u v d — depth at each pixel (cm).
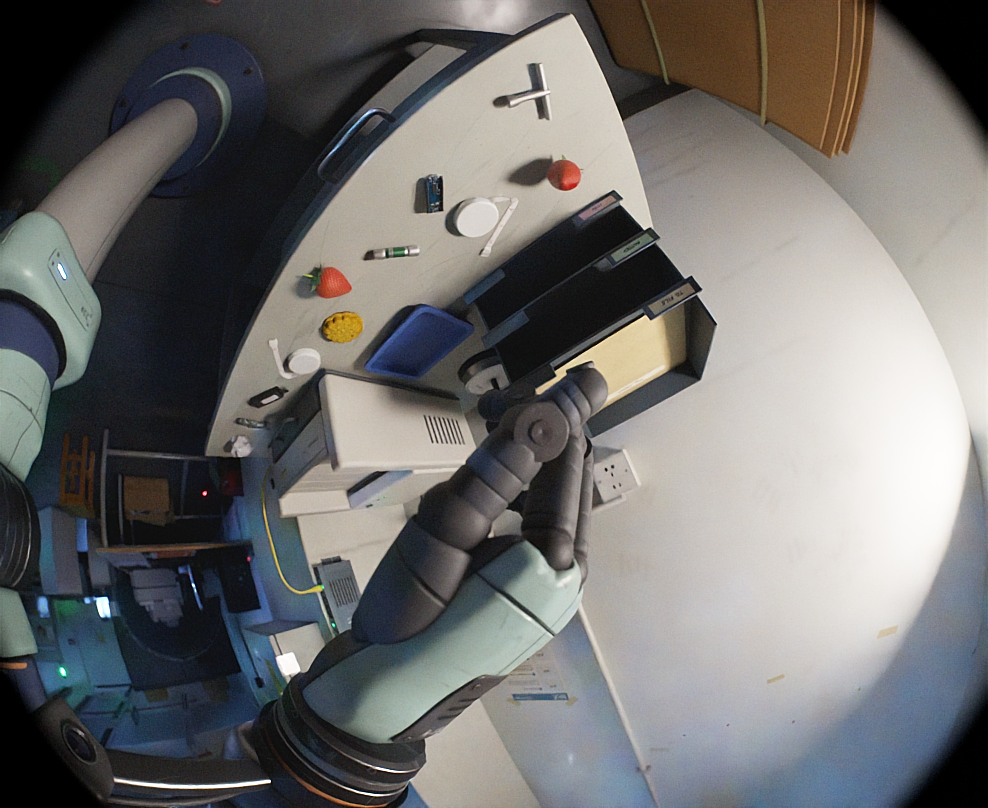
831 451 42.6
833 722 24.1
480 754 64.0
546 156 26.8
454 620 7.2
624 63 52.3
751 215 52.4
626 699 57.5
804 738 27.4
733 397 55.6
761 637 44.5
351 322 38.6
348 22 27.9
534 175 28.9
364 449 45.1
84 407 65.5
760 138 47.6
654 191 65.7
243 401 43.0
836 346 42.6
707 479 57.2
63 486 52.9
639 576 62.0
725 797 31.6
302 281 30.2
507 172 27.7
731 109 50.7
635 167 30.3
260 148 49.3
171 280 64.3
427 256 35.3
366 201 25.1
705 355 41.1
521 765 67.6
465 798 48.7
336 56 36.0
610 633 63.1
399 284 37.7
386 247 31.6
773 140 45.4
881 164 17.5
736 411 55.1
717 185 56.5
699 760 41.8
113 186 11.3
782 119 31.3
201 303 80.9
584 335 51.2
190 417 128.4
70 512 57.2
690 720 47.5
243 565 139.0
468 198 29.5
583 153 27.3
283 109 42.8
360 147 27.0
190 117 22.5
